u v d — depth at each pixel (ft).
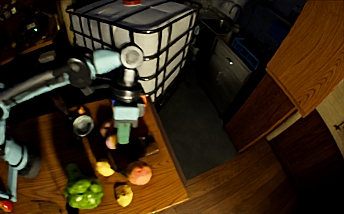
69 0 3.796
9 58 2.454
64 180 1.227
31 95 0.609
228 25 6.391
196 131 5.919
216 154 5.412
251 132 4.700
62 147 1.472
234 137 5.639
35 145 1.336
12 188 0.653
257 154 5.611
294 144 4.703
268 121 3.934
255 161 5.393
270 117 3.841
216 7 7.128
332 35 1.681
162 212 3.798
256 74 4.501
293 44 2.625
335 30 1.578
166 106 6.433
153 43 3.286
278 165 5.345
